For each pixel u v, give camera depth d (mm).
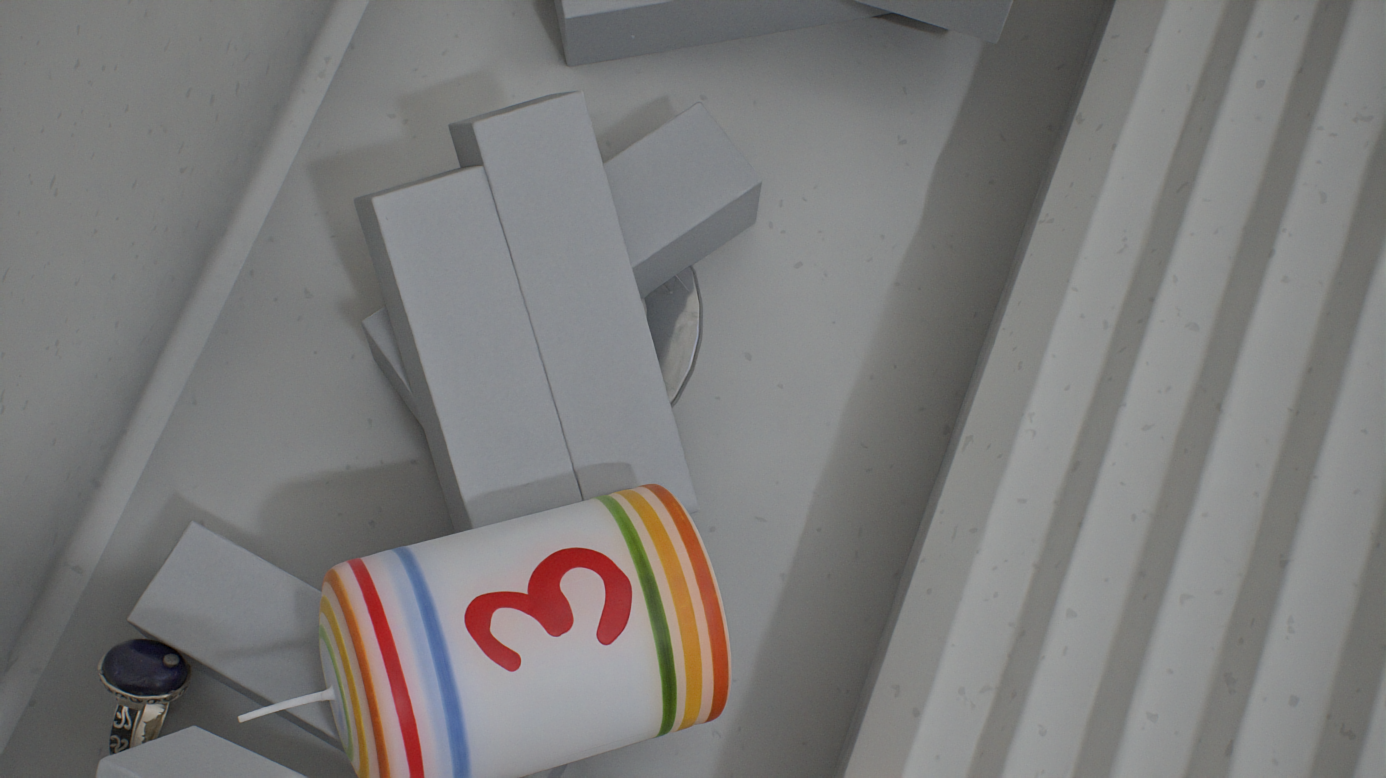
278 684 426
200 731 346
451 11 503
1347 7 409
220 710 448
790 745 449
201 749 339
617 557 391
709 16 489
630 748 448
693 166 465
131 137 410
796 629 457
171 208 443
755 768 447
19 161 367
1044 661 379
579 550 391
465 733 379
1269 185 403
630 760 447
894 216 489
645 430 437
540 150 422
